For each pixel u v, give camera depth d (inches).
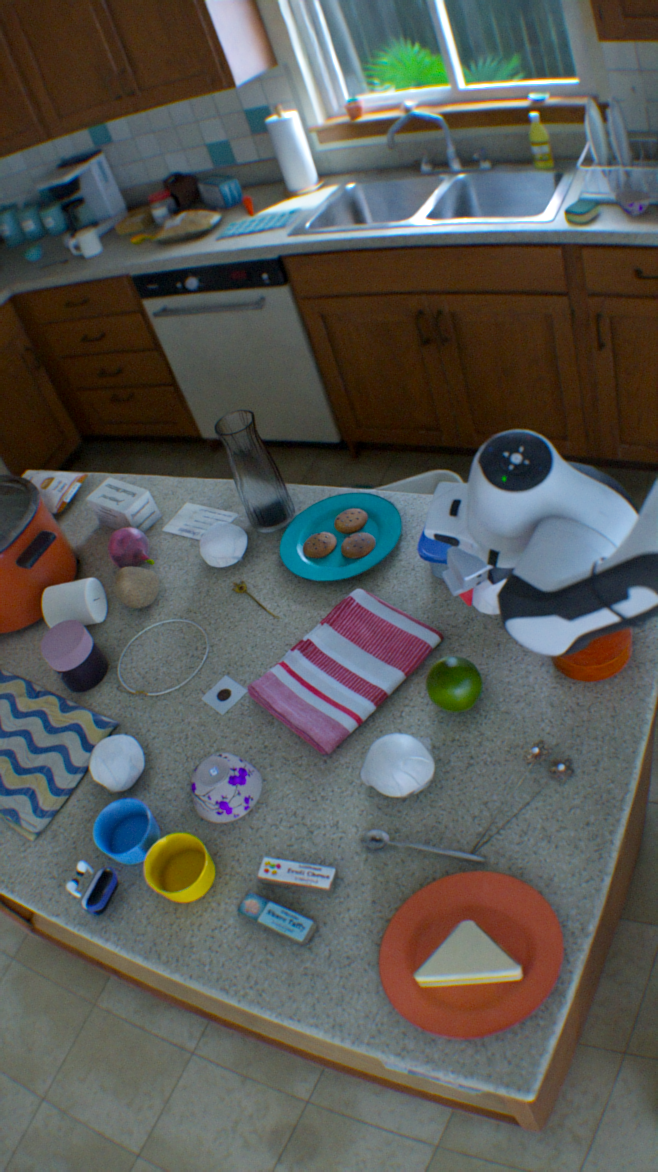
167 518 59.62
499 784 37.92
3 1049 68.91
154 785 43.30
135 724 46.71
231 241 97.90
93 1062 66.50
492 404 99.85
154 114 109.88
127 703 48.03
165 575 55.20
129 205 124.97
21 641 54.72
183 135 111.41
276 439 120.46
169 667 49.15
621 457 97.13
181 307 107.83
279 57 96.17
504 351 93.18
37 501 53.18
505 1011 29.70
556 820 35.73
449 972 30.49
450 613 46.14
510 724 40.06
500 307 88.75
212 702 46.28
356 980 32.94
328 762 41.49
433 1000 31.10
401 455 117.01
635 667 40.14
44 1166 58.86
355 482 115.52
